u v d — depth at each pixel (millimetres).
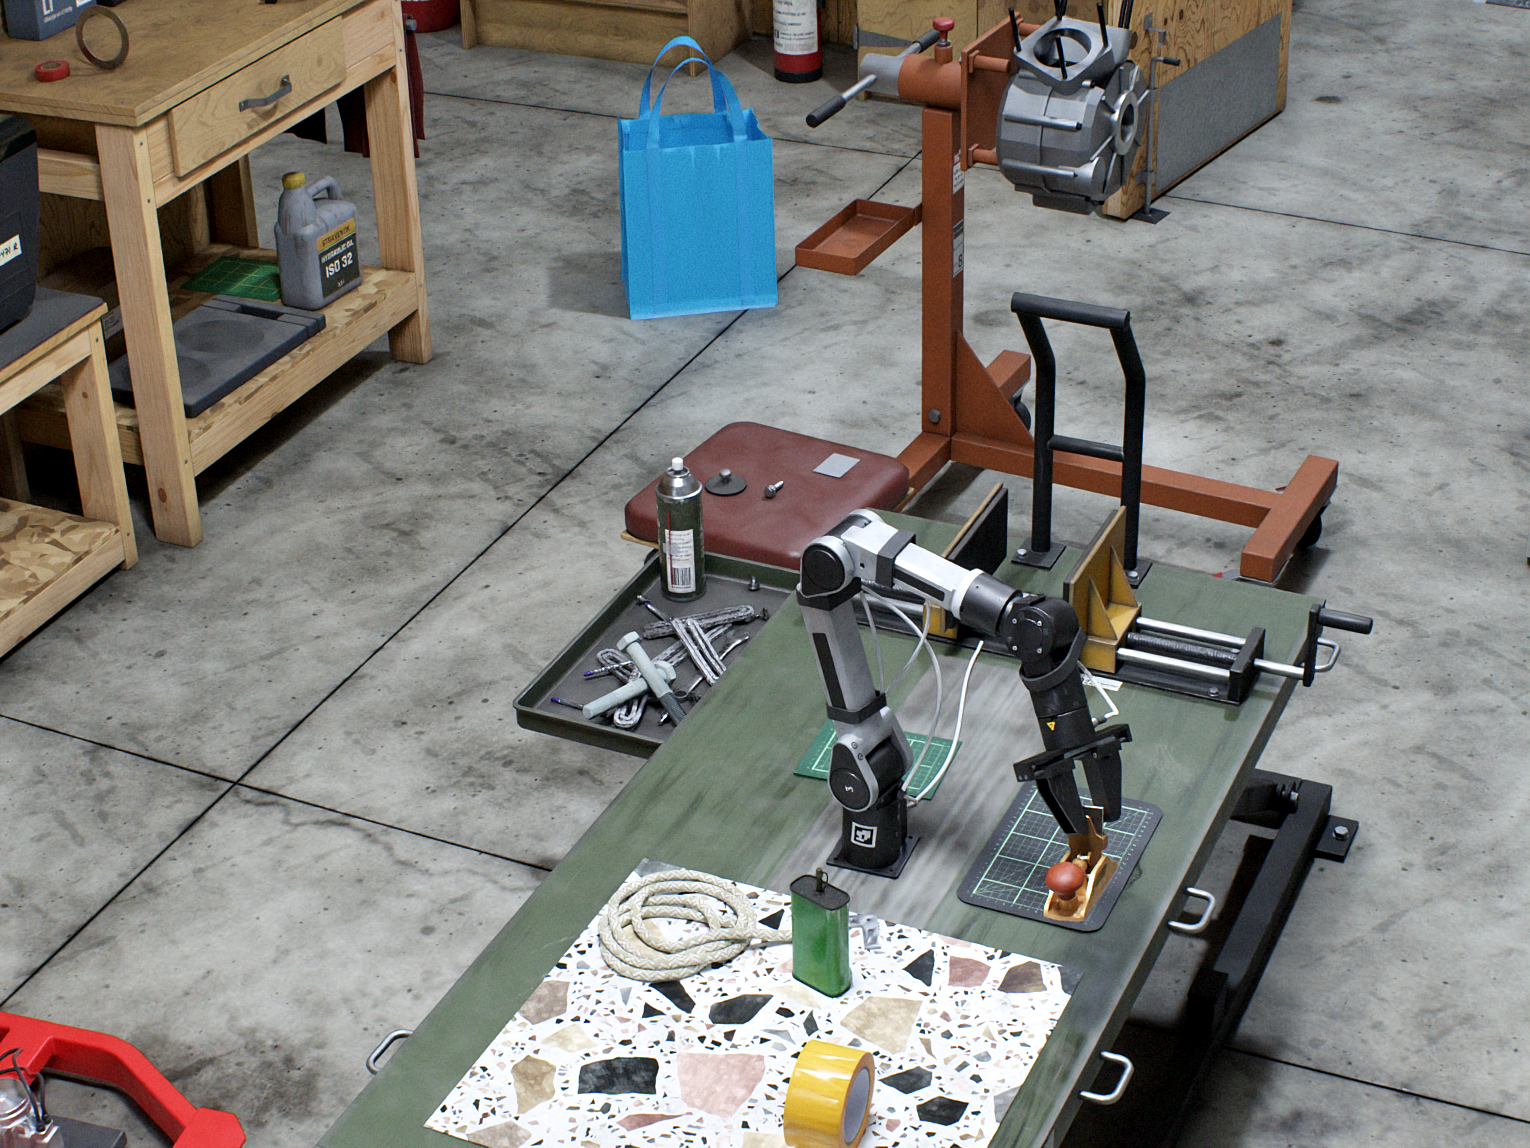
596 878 3039
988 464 4781
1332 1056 3535
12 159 4349
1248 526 4574
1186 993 3668
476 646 4543
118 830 4084
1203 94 6297
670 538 3623
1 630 4489
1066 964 2875
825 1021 2800
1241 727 3274
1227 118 6460
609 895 3010
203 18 4835
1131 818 3106
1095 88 4241
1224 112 6434
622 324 5693
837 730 2968
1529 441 5109
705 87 7028
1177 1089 3400
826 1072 2563
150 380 4713
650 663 3417
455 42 7446
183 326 5158
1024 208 6214
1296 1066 3526
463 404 5373
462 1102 2699
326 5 4884
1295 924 3795
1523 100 6844
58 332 4467
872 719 2968
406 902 3907
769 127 6741
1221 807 3133
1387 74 7029
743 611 3611
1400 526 4822
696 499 3604
